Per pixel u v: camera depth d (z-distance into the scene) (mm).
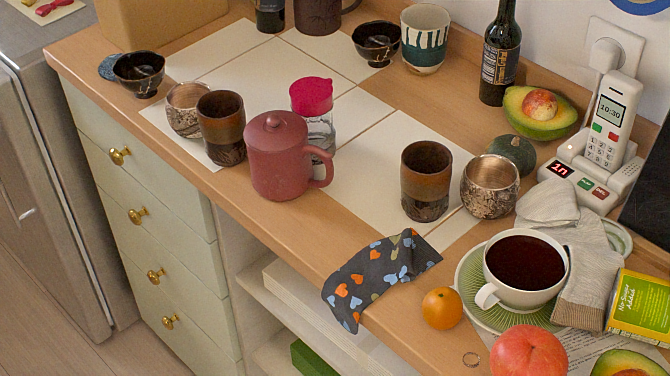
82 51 1407
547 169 1113
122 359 2018
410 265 1009
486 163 1089
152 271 1594
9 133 1516
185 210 1327
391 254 1039
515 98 1204
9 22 1574
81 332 2081
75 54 1402
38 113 1536
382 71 1336
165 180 1324
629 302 902
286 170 1080
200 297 1519
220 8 1456
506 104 1194
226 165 1176
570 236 1026
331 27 1404
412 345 953
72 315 2031
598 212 1066
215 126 1116
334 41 1398
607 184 1089
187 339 1756
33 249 1956
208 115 1169
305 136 1072
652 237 1028
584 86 1210
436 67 1301
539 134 1157
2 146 1595
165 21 1384
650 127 1138
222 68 1353
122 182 1512
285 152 1056
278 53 1378
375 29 1348
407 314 985
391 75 1327
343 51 1376
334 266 1043
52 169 1641
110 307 1961
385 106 1267
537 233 985
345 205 1116
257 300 1379
